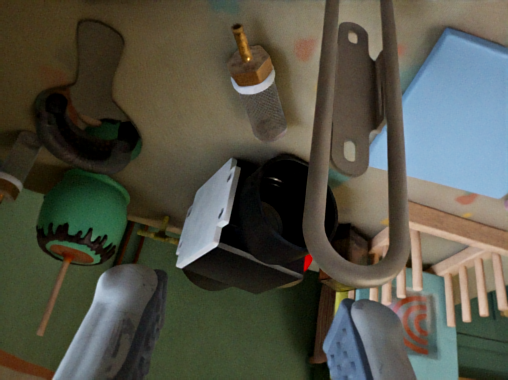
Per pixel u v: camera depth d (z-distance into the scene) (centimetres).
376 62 15.6
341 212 37.1
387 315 8.0
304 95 25.6
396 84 14.2
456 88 21.7
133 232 164.1
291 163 30.8
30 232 56.8
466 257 38.6
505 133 23.9
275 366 154.3
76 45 24.7
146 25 22.7
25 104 30.8
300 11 20.5
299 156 31.0
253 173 29.5
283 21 21.2
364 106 14.8
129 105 29.0
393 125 13.2
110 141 32.9
